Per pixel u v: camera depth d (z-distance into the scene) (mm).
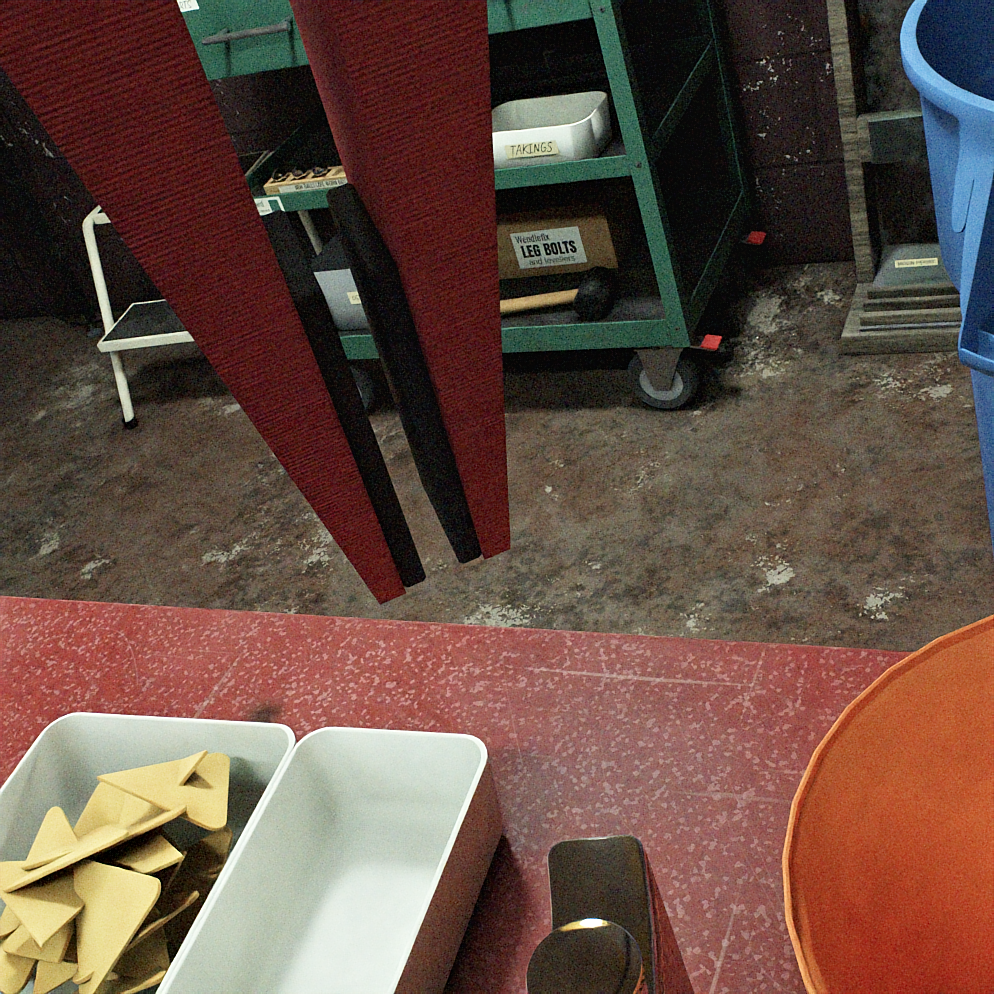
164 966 433
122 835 429
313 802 468
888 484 1967
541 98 2097
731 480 2081
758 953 395
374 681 540
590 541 2062
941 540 1843
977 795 277
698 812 442
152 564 2365
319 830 469
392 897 448
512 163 2062
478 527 104
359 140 75
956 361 2157
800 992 382
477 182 77
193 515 2455
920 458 1993
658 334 2134
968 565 1791
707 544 1978
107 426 2837
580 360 2495
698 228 2372
